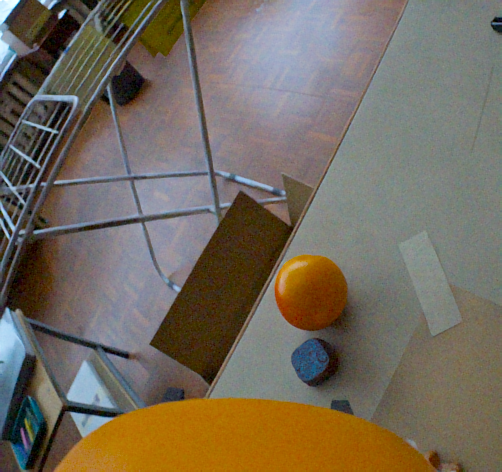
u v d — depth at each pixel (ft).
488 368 0.670
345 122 4.254
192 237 4.820
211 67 6.099
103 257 5.701
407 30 1.105
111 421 0.183
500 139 0.823
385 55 1.114
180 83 6.410
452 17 1.027
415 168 0.931
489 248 0.761
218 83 5.798
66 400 2.659
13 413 2.778
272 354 0.955
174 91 6.405
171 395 0.277
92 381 3.876
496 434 0.602
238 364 0.993
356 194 0.997
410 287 0.836
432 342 0.761
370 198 0.971
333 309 0.813
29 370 2.860
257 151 4.786
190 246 4.782
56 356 5.557
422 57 1.037
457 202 0.841
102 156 6.932
